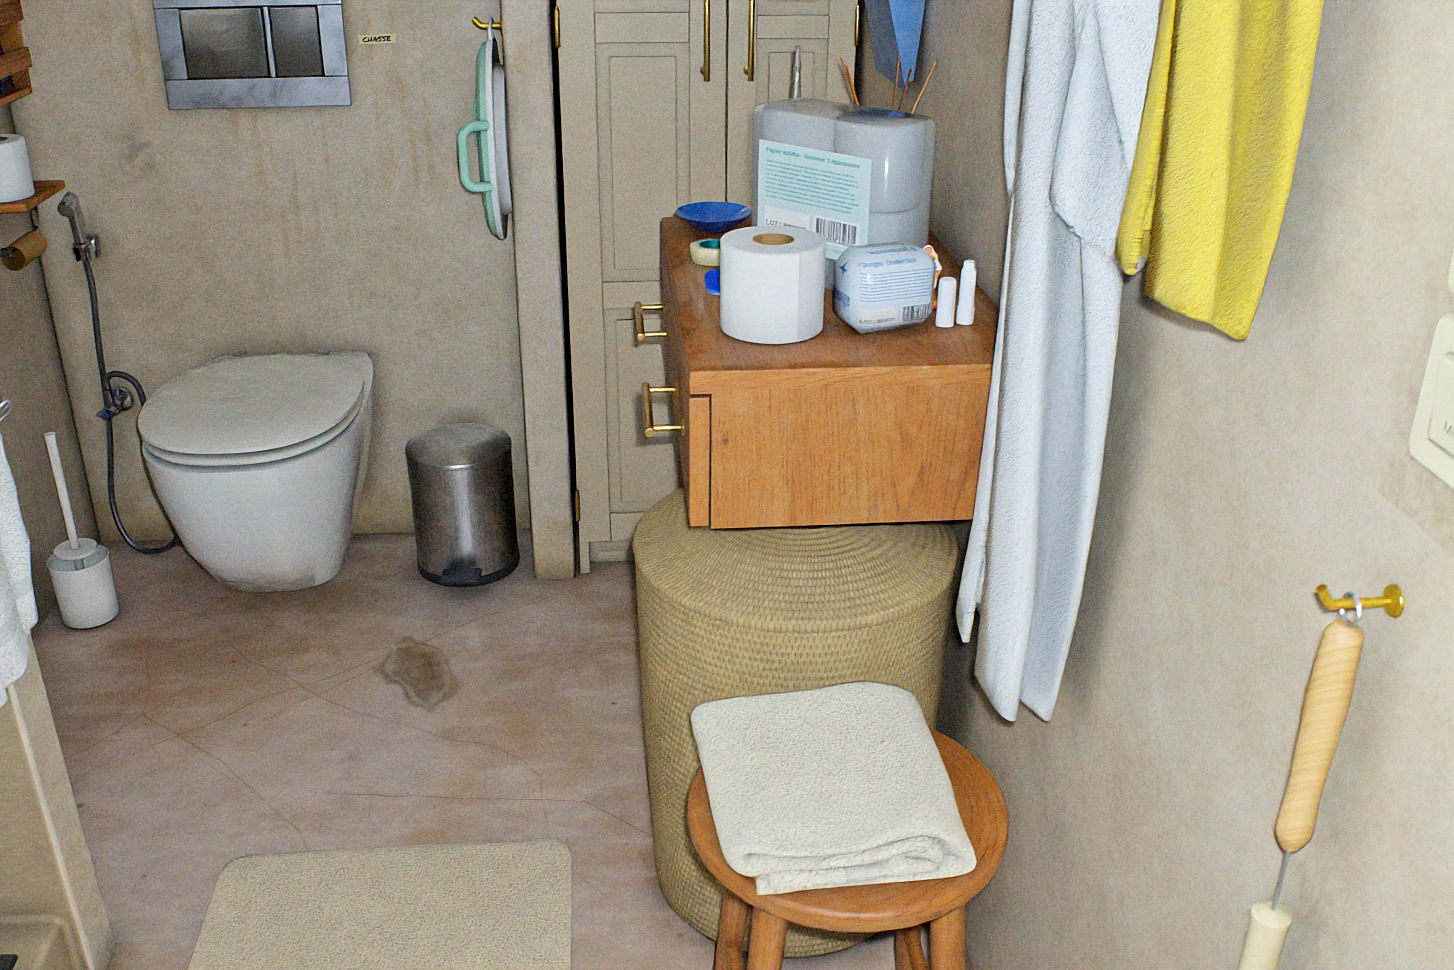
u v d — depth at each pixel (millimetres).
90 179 2406
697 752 1590
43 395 2469
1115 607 1158
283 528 2186
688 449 1349
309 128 2403
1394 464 728
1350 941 783
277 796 1994
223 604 2501
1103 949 1205
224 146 2403
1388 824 741
